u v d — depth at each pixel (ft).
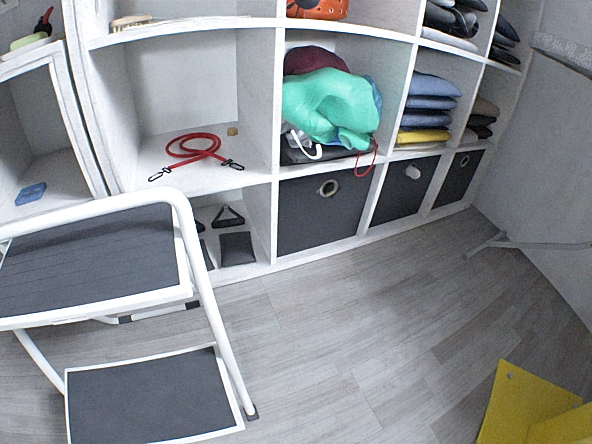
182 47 2.131
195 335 2.249
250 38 1.832
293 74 2.326
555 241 2.638
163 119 2.521
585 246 1.810
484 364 2.002
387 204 3.144
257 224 3.008
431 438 1.531
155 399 1.174
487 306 2.537
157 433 1.022
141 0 1.674
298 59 2.207
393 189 2.995
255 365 2.086
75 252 1.012
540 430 1.169
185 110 2.561
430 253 3.181
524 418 1.432
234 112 2.797
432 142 2.707
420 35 1.736
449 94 2.206
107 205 0.960
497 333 2.254
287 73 2.410
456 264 3.041
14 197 1.518
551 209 2.657
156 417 1.095
